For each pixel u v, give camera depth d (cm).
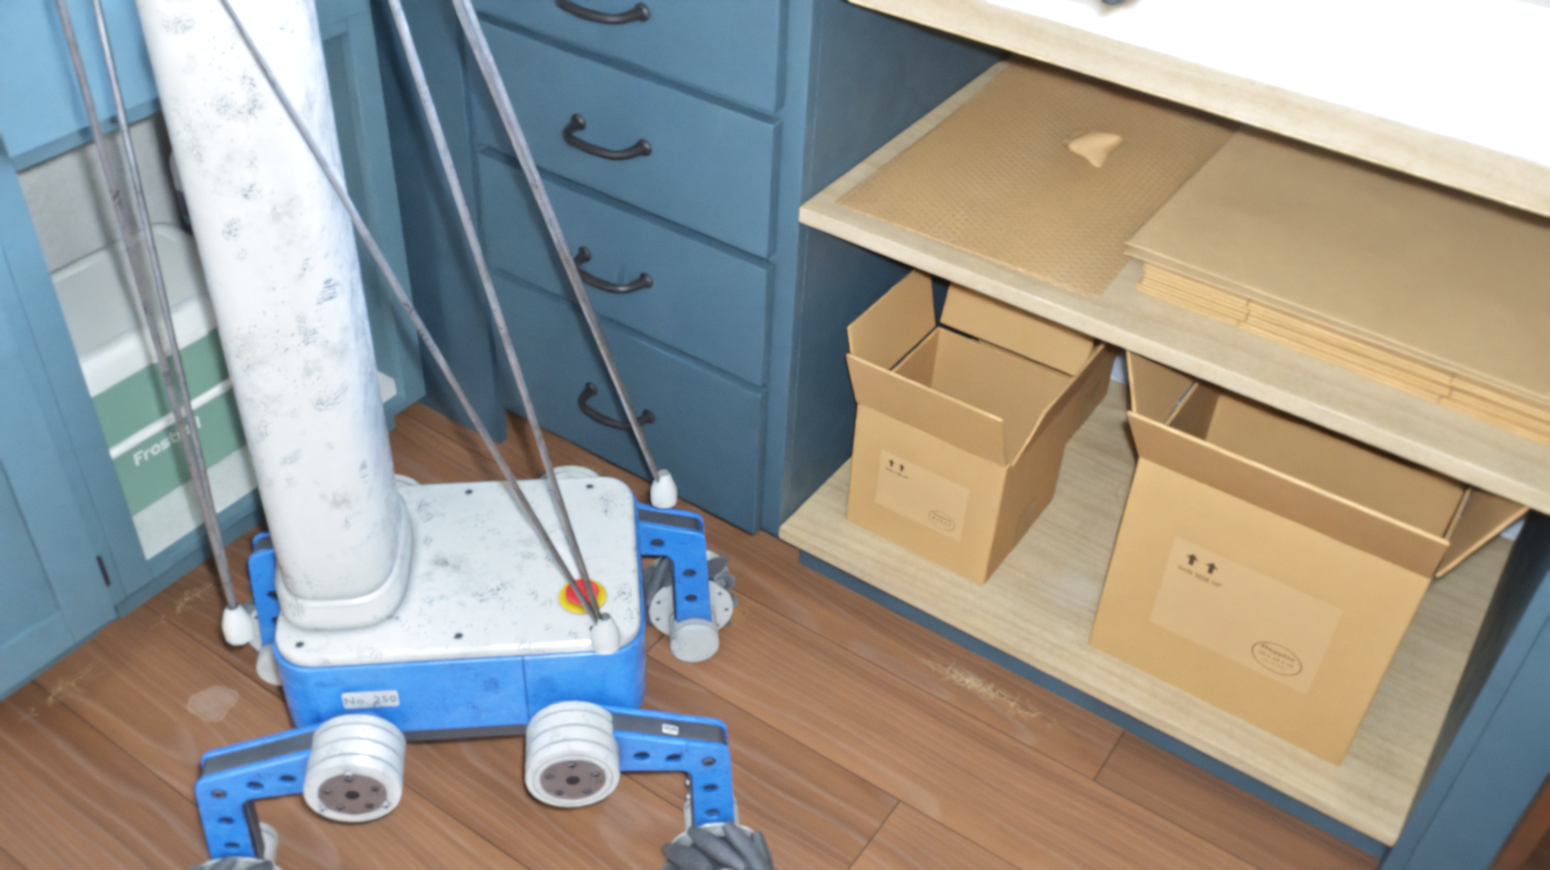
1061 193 155.1
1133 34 117.1
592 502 149.3
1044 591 174.1
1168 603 156.8
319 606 132.1
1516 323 133.1
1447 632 171.4
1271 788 162.7
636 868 154.2
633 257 167.8
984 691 175.5
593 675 136.6
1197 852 158.6
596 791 135.3
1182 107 172.8
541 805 160.0
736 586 187.9
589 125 160.5
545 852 155.3
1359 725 150.4
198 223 106.8
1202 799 164.2
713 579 179.1
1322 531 138.9
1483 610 174.6
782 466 175.0
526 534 145.1
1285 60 114.1
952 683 176.4
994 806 162.3
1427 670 166.5
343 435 121.1
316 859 153.4
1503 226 147.3
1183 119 170.3
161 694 170.0
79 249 191.7
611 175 162.7
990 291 142.0
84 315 169.5
